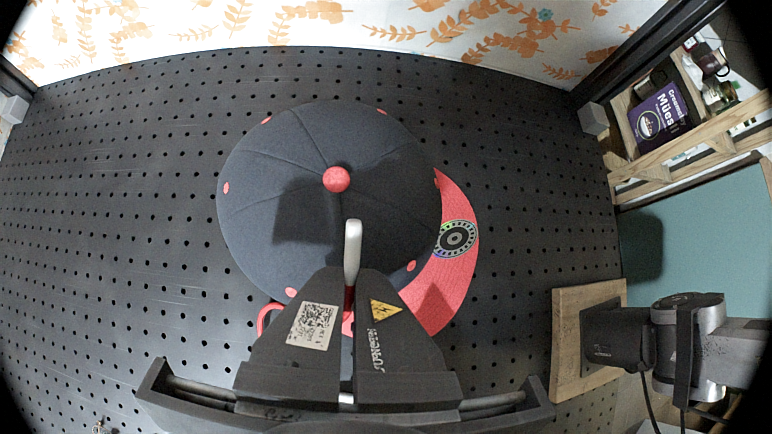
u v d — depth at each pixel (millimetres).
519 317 297
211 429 68
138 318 234
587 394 284
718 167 611
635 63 258
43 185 236
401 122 332
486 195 326
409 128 332
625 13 221
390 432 63
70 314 212
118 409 198
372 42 344
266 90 318
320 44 343
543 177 347
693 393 124
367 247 178
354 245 138
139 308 237
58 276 218
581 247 333
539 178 346
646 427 941
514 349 287
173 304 246
